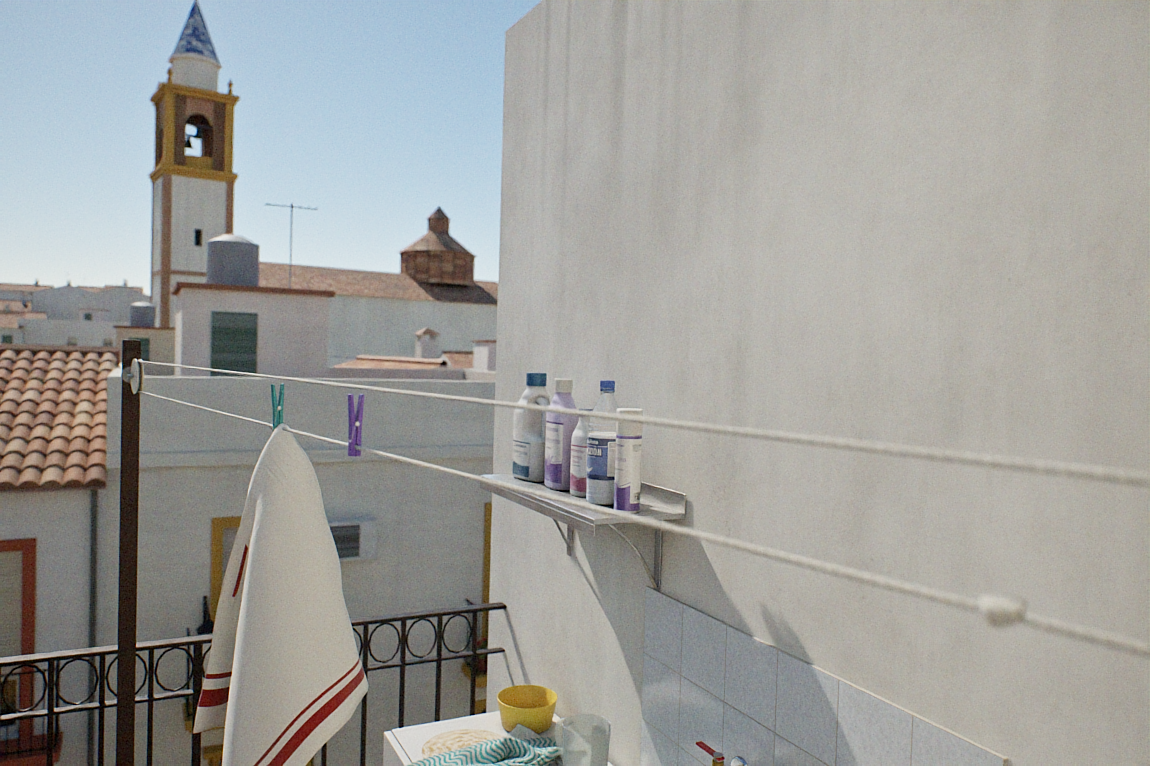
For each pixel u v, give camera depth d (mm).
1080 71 1060
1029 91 1121
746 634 1611
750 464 1621
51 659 2120
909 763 1267
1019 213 1131
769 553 507
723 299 1703
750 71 1638
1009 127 1146
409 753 2074
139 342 2077
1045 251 1098
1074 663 1056
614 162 2105
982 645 1171
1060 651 1072
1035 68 1114
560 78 2385
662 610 1868
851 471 1391
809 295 1484
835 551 1420
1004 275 1150
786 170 1542
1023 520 1120
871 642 1348
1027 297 1119
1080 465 1053
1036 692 1100
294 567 1143
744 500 1635
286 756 1093
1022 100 1130
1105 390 1027
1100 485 1031
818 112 1471
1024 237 1124
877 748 1322
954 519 1214
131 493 2081
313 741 1095
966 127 1206
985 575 1169
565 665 2304
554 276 2401
